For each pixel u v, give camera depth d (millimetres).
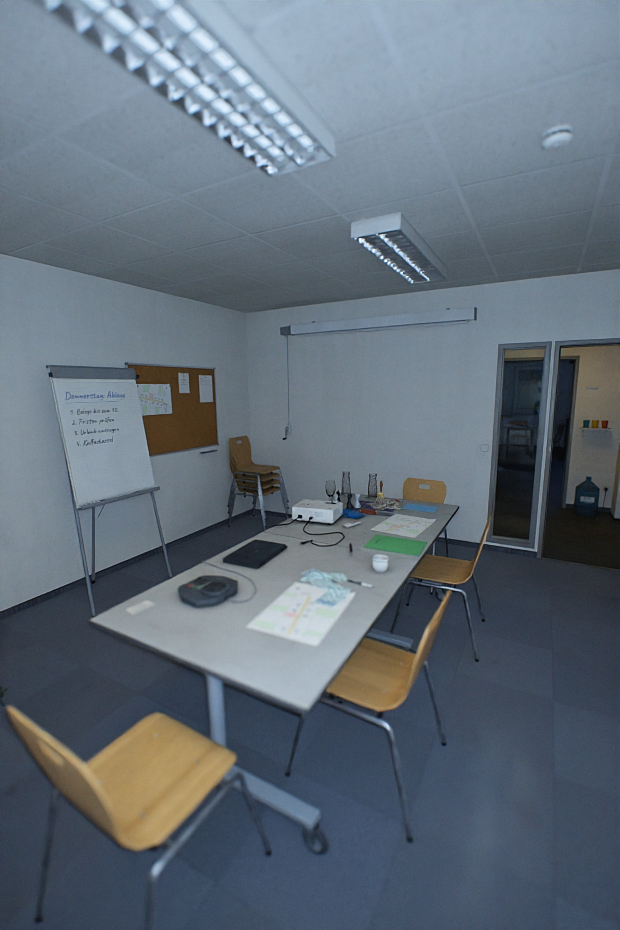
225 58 1152
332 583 1960
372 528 2736
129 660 2584
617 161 1788
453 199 2163
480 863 1438
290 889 1371
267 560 2209
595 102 1411
